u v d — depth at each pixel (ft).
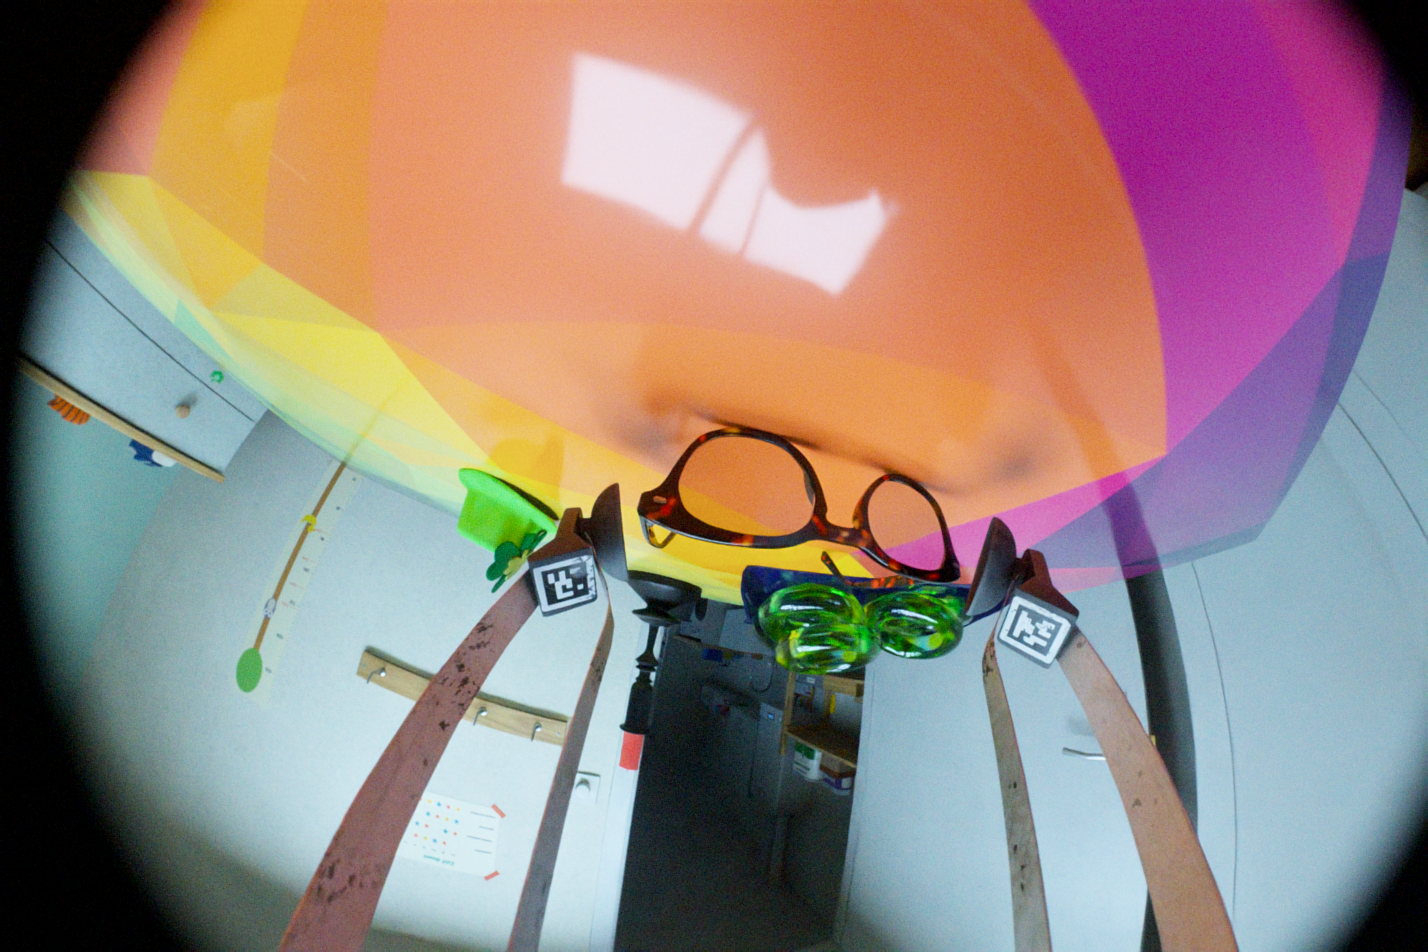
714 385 0.328
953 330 0.226
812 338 0.262
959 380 0.269
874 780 2.718
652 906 2.934
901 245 0.178
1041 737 1.586
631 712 1.230
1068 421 0.276
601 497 0.363
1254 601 0.643
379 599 1.624
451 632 1.871
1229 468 0.245
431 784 1.239
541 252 0.200
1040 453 0.333
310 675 1.035
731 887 3.779
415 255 0.184
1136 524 0.455
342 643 1.303
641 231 0.190
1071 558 0.672
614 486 0.373
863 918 1.706
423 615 1.795
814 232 0.182
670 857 4.451
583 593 0.291
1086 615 1.703
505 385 0.358
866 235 0.177
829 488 0.488
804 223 0.177
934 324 0.226
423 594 1.859
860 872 2.115
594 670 0.178
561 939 0.984
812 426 0.366
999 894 1.070
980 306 0.201
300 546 1.317
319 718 0.946
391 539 1.853
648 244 0.199
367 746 1.092
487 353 0.306
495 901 0.963
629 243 0.198
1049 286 0.168
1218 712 0.607
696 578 1.369
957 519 0.529
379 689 1.347
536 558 0.244
